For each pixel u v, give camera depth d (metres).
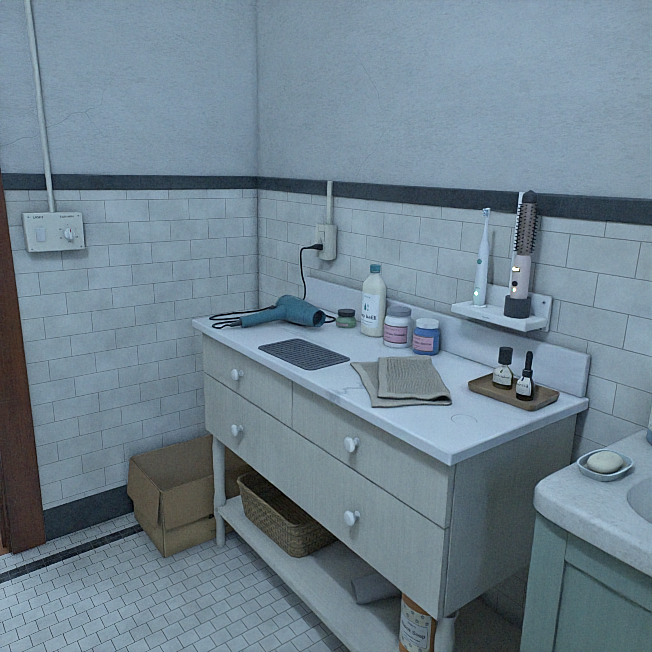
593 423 1.329
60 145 1.892
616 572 0.892
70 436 2.116
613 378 1.277
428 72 1.573
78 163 1.935
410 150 1.664
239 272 2.377
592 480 0.996
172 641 1.724
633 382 1.244
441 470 1.115
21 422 1.995
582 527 0.901
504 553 1.288
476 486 1.163
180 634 1.749
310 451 1.480
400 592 1.651
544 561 0.993
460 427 1.158
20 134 1.821
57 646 1.706
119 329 2.133
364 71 1.768
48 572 1.999
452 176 1.557
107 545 2.136
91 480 2.202
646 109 1.158
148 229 2.113
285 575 1.743
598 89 1.225
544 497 0.953
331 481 1.423
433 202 1.602
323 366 1.475
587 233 1.276
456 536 1.160
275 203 2.250
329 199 1.954
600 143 1.236
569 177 1.300
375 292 1.703
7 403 1.955
